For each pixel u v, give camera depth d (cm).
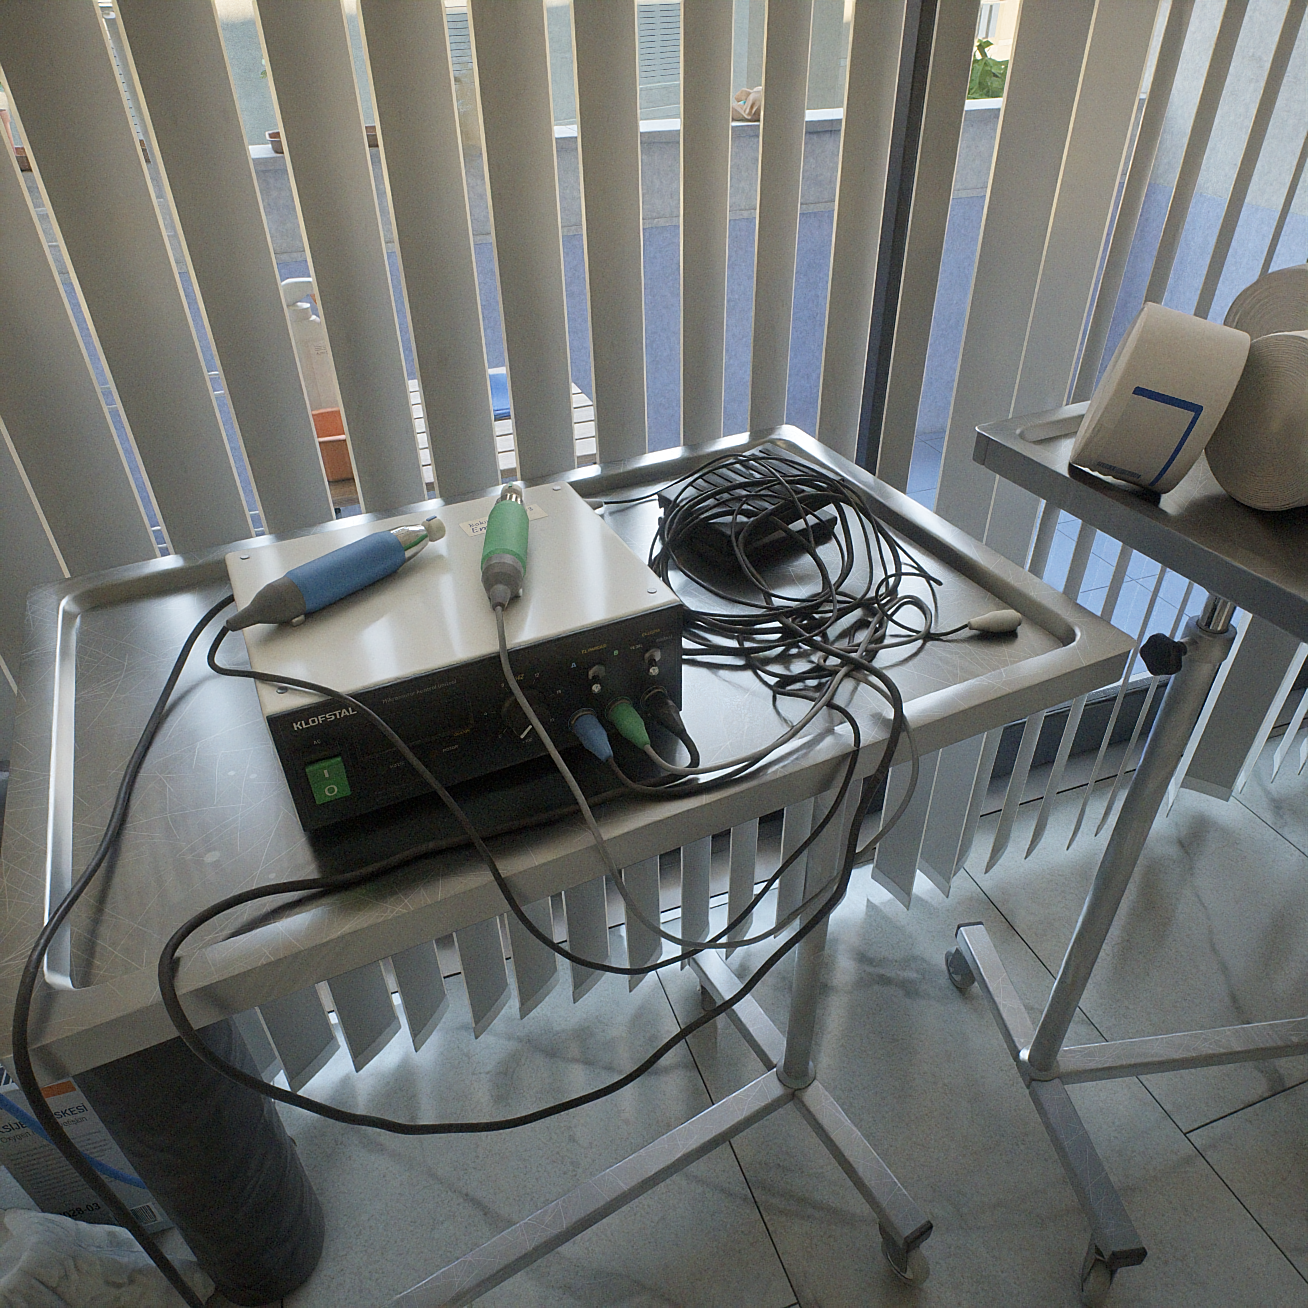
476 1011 140.1
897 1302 116.5
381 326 86.5
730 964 156.6
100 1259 104.3
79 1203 116.5
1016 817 182.6
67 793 58.6
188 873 53.7
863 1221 124.1
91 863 52.7
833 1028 146.8
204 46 71.3
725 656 69.9
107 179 72.9
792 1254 121.0
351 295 82.5
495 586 56.4
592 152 82.0
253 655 54.5
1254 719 170.4
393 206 78.4
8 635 87.4
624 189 86.8
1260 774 191.2
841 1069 141.3
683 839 57.0
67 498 83.1
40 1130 96.8
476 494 89.2
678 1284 118.5
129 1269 106.4
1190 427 76.8
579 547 64.1
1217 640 84.7
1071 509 86.7
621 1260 120.8
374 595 59.5
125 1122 90.7
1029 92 95.5
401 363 90.2
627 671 59.3
